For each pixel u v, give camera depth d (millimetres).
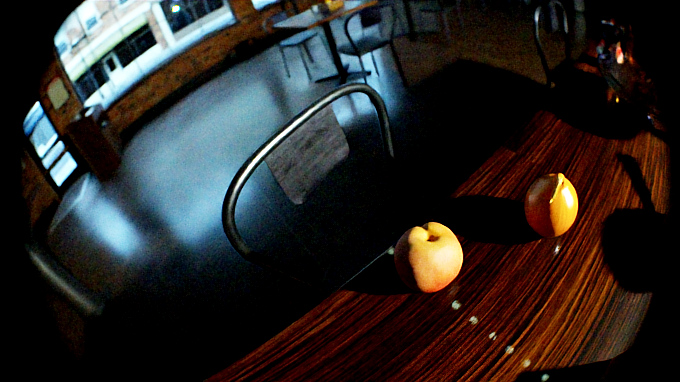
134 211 2429
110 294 1705
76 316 1625
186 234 1959
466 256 360
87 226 2624
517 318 280
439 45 3070
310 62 3627
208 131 3058
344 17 5152
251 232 1799
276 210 1875
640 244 255
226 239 1814
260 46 5229
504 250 347
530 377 224
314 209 1793
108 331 1462
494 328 283
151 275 1761
